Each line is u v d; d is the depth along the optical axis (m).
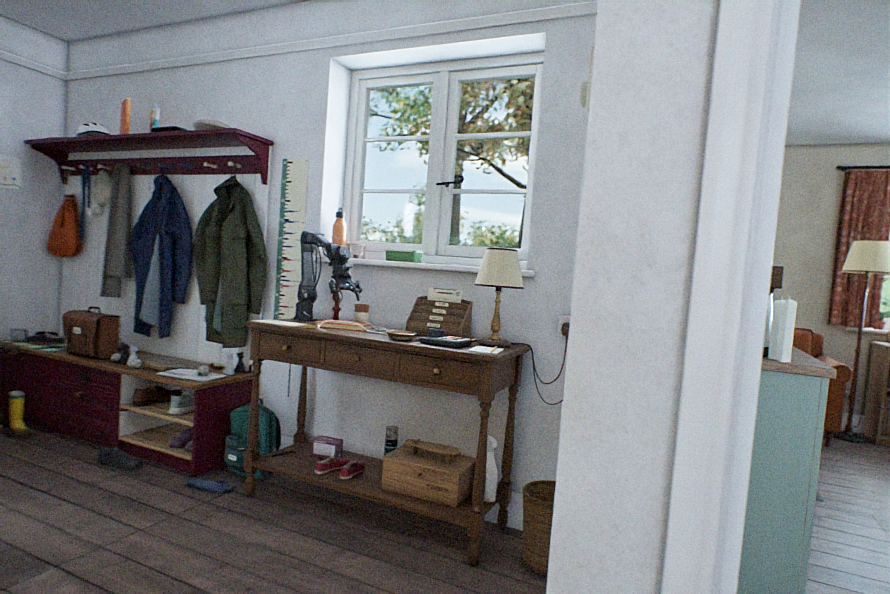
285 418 2.927
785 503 1.738
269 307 2.958
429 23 2.502
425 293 2.561
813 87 3.455
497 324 2.235
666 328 0.876
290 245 2.889
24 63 3.410
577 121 2.252
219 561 1.952
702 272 0.835
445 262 2.717
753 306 0.946
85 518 2.188
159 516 2.250
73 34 3.492
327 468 2.418
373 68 2.866
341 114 2.881
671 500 0.861
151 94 3.313
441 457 2.319
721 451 0.834
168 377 2.735
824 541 2.480
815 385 1.698
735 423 0.886
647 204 0.885
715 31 0.839
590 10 2.210
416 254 2.623
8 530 2.054
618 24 0.898
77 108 3.612
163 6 2.997
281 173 2.906
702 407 0.843
